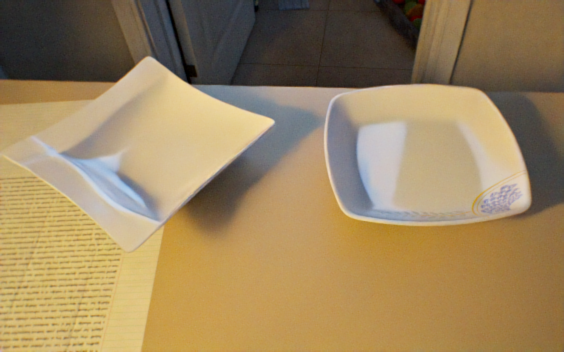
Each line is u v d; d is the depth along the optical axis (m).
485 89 1.297
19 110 0.695
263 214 0.545
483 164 0.560
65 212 0.563
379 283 0.479
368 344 0.439
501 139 0.561
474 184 0.544
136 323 0.466
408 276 0.482
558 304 0.453
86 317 0.473
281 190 0.567
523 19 1.125
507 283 0.471
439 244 0.505
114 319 0.470
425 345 0.435
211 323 0.461
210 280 0.492
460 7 1.110
